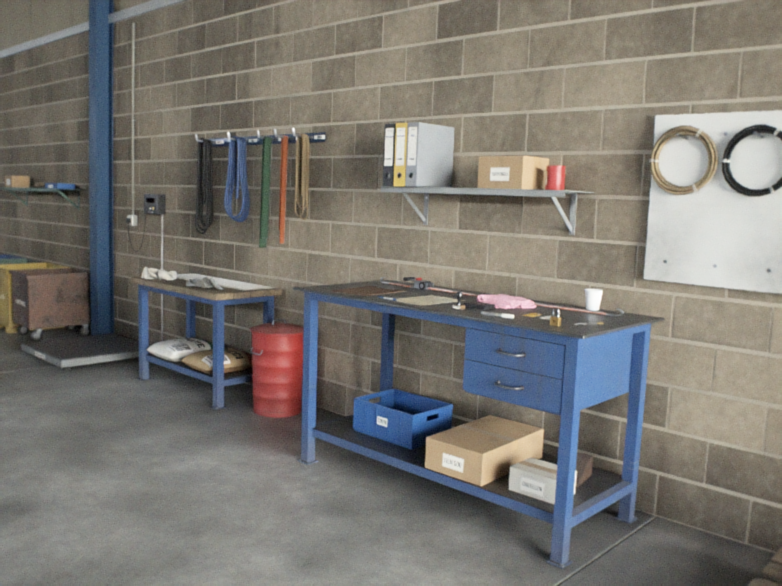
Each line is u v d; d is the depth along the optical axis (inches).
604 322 115.26
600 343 114.67
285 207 187.74
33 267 288.32
